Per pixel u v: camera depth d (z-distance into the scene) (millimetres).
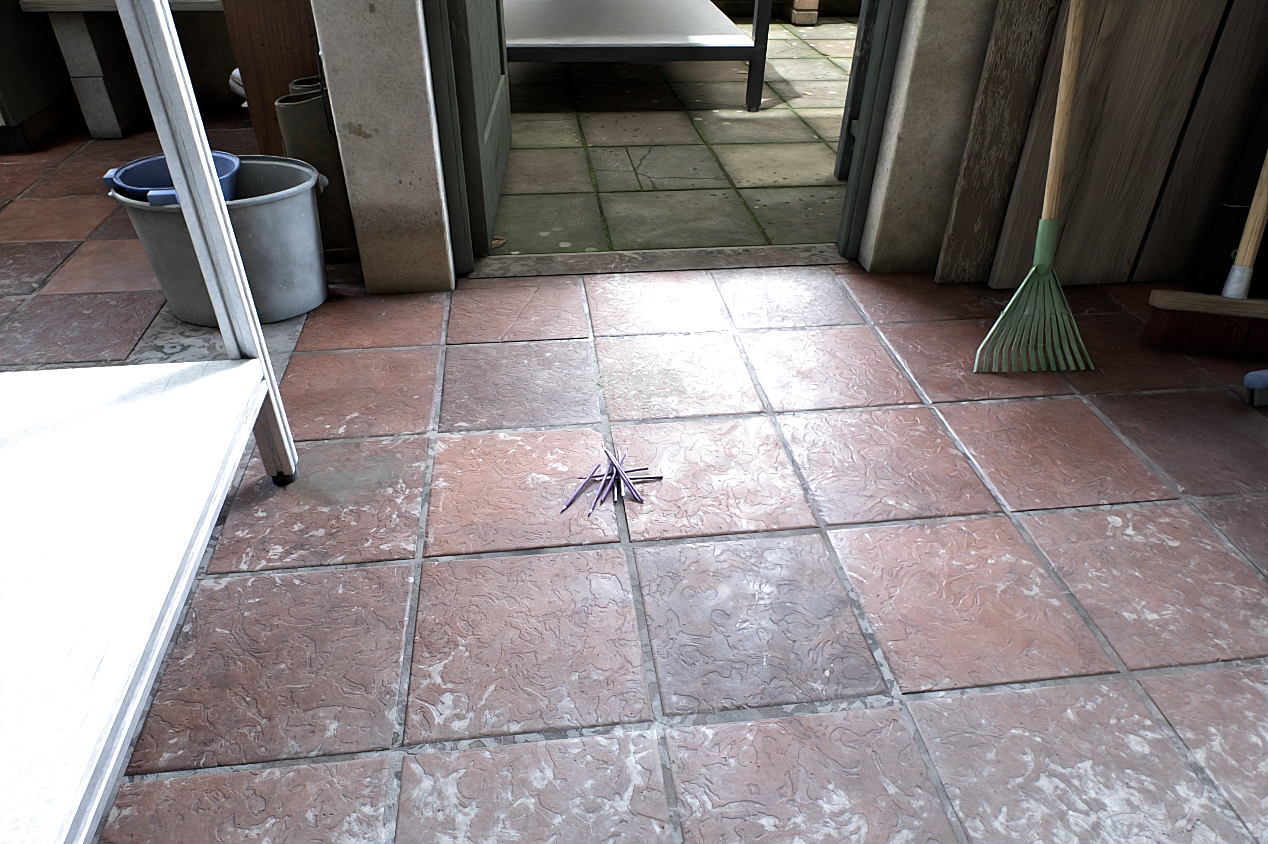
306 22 1840
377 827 843
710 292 1825
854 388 1521
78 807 633
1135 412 1475
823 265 1955
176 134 962
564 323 1699
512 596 1097
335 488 1266
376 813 854
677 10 3324
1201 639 1060
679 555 1166
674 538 1195
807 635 1054
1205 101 1681
